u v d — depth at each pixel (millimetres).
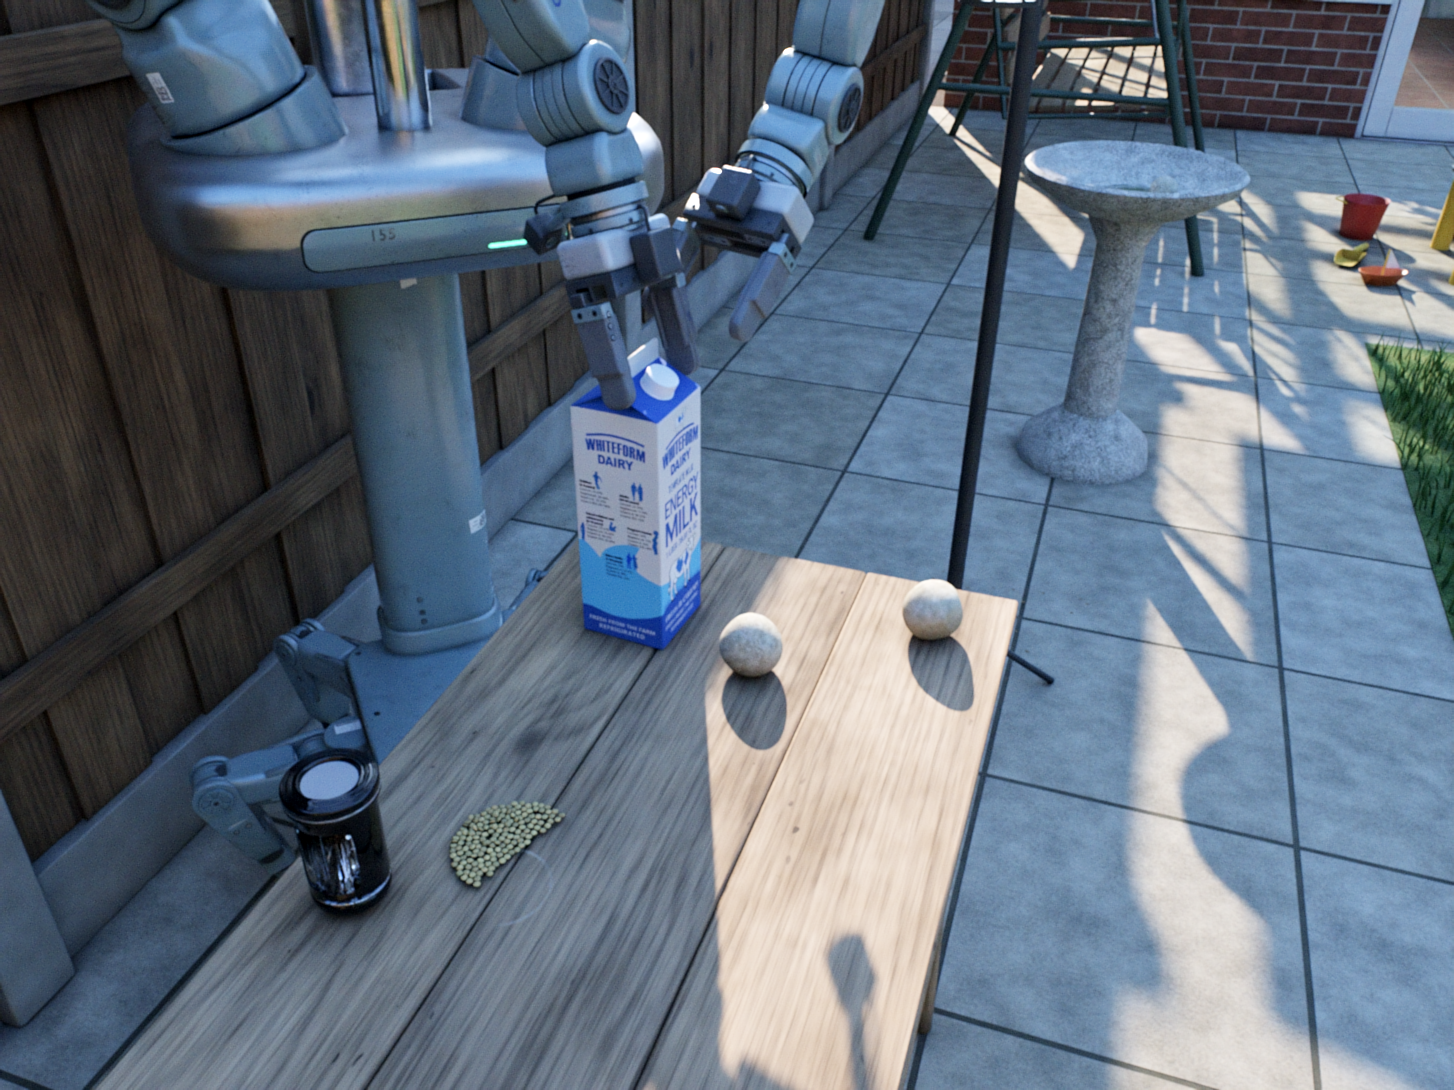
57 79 1272
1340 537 2465
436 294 1418
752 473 2678
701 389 3067
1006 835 1733
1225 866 1687
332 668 1679
